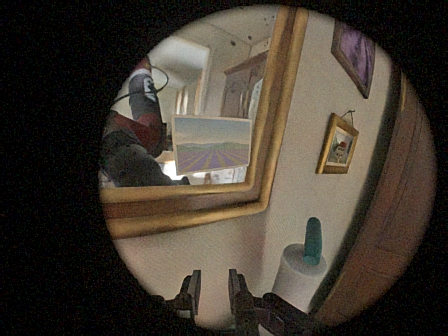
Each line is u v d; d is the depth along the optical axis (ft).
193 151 0.402
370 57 1.144
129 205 0.334
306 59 0.677
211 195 0.489
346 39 0.817
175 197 0.393
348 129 1.129
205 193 0.448
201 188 0.438
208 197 0.484
